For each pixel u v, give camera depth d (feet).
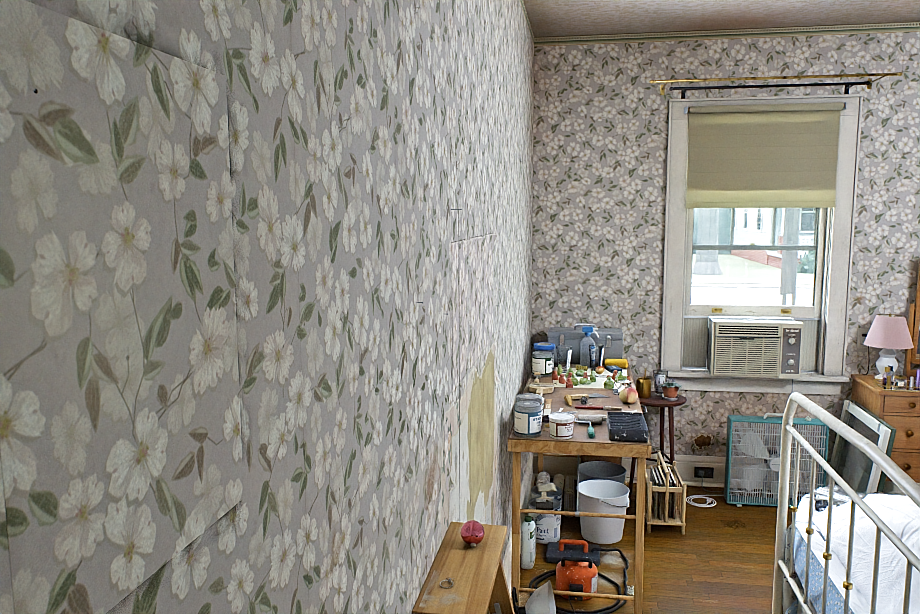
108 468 1.758
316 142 3.067
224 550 2.339
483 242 7.928
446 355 6.055
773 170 14.518
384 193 4.113
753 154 14.542
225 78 2.289
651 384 15.550
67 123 1.598
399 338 4.507
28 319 1.496
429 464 5.459
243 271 2.433
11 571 1.463
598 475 14.501
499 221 9.595
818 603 7.384
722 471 15.481
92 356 1.693
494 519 9.646
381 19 3.990
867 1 12.558
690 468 15.579
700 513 14.141
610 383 12.728
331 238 3.269
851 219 14.458
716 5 12.768
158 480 1.966
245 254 2.445
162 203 1.961
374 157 3.907
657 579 11.611
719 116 14.563
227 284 2.326
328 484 3.289
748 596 11.089
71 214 1.615
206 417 2.211
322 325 3.177
